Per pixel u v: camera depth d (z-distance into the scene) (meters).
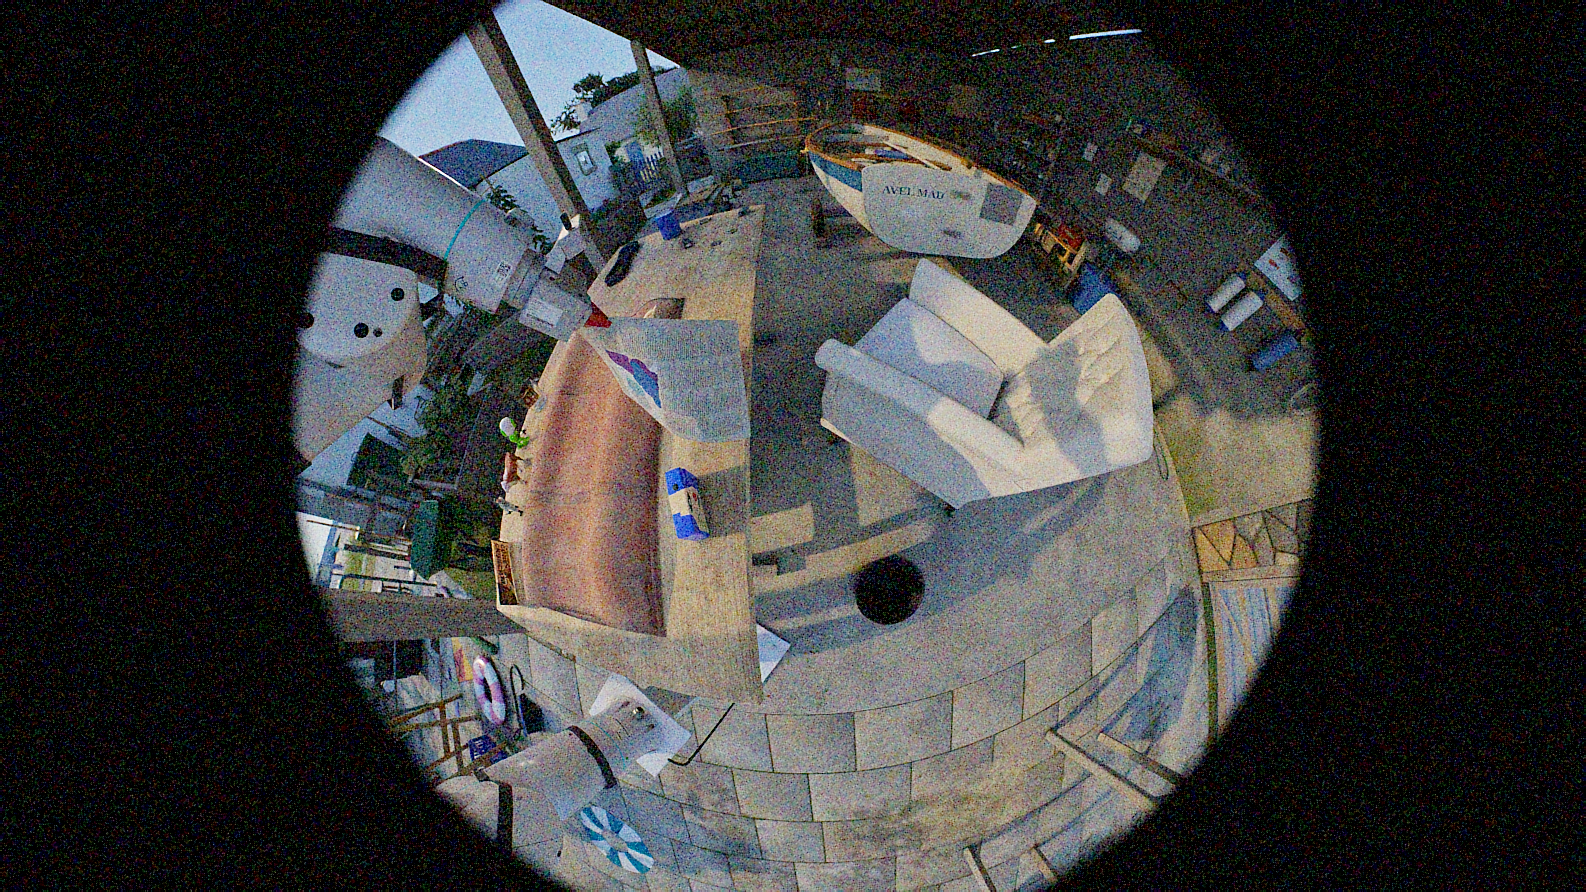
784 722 0.728
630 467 0.453
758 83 2.049
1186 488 0.726
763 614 0.983
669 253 0.897
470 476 0.913
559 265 0.178
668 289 0.760
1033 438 0.536
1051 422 0.489
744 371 0.571
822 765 0.592
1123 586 0.693
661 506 0.455
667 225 0.904
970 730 0.583
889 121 2.710
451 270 0.071
